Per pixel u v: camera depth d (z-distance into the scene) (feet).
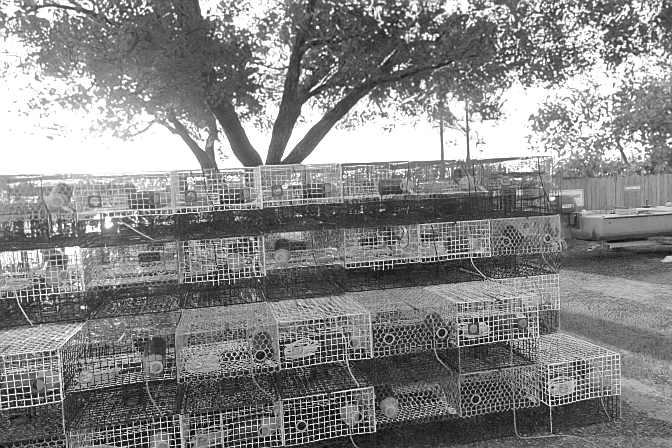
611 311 23.151
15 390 9.605
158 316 11.756
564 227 37.213
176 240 12.226
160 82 27.848
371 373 11.407
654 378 15.485
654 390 14.642
